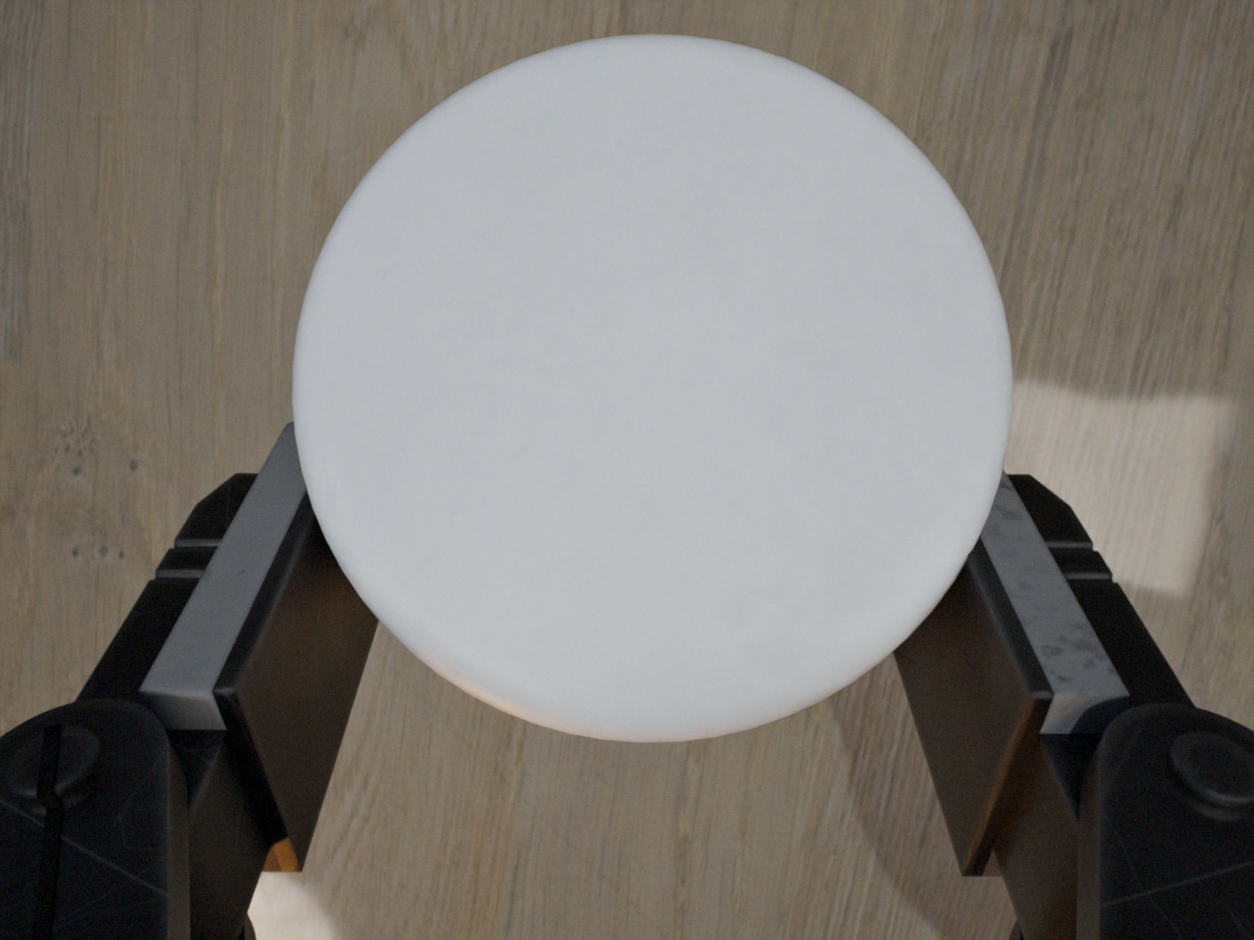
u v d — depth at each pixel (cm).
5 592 38.7
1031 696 6.3
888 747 35.7
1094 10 32.2
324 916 38.8
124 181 36.3
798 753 36.0
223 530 8.4
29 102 36.3
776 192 7.7
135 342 36.9
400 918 38.5
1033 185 33.0
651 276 7.7
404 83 34.8
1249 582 33.7
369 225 7.8
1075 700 6.3
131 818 5.4
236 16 35.2
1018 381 33.8
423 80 34.7
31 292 37.1
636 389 7.6
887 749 35.7
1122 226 32.8
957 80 32.9
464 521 7.5
